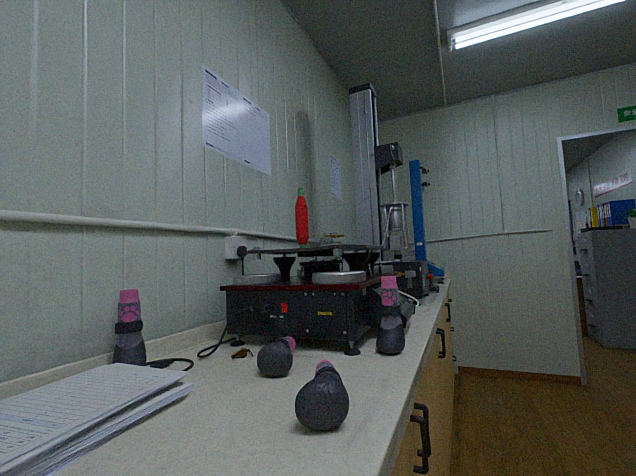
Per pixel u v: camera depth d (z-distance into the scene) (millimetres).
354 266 997
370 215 1744
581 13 1948
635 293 3428
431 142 3160
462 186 3025
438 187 3114
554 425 2021
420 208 2699
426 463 686
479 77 2638
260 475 362
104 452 422
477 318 2924
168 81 966
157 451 419
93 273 730
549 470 1614
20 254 611
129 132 837
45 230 651
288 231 1579
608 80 2607
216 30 1187
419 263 1569
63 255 677
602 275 3549
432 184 3138
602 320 3532
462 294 2984
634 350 3374
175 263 941
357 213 1781
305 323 840
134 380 556
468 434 1967
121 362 694
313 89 2005
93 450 428
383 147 1729
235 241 1148
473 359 2922
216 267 1097
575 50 2334
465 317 2965
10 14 624
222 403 554
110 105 795
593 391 2468
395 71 2471
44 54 672
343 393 449
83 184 725
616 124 2573
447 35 2033
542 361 2706
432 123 3165
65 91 704
